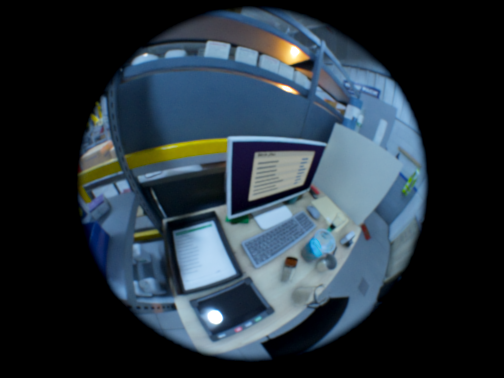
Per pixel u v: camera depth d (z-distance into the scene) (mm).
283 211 667
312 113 742
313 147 477
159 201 658
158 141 399
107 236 139
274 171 432
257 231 551
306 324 221
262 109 558
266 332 182
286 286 344
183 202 777
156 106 305
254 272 387
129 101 213
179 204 767
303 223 604
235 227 550
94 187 352
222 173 807
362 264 934
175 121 393
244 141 305
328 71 541
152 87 244
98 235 101
